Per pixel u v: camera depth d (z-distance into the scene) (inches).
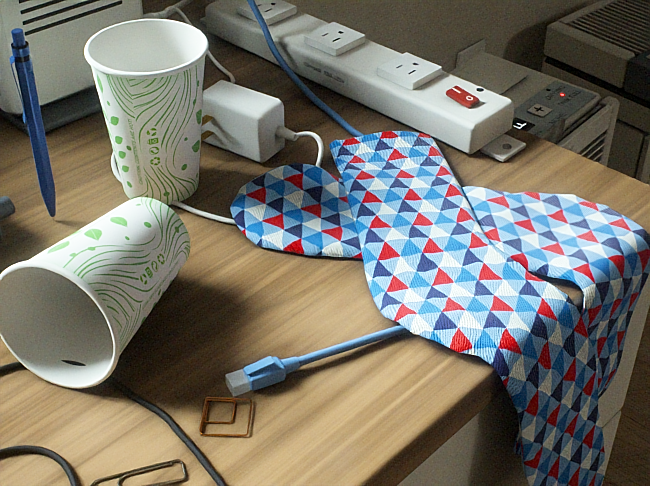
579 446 26.11
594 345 26.42
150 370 23.18
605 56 61.34
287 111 32.38
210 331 24.23
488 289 24.78
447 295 24.62
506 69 55.03
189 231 27.34
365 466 21.05
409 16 57.20
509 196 28.02
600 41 61.91
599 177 29.60
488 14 63.29
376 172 28.72
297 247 26.49
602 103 53.07
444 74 32.04
